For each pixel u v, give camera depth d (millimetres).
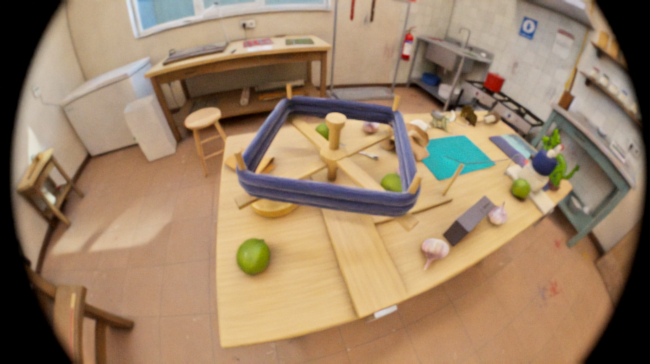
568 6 689
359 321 911
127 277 908
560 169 505
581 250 1061
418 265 382
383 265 364
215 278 1018
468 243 414
